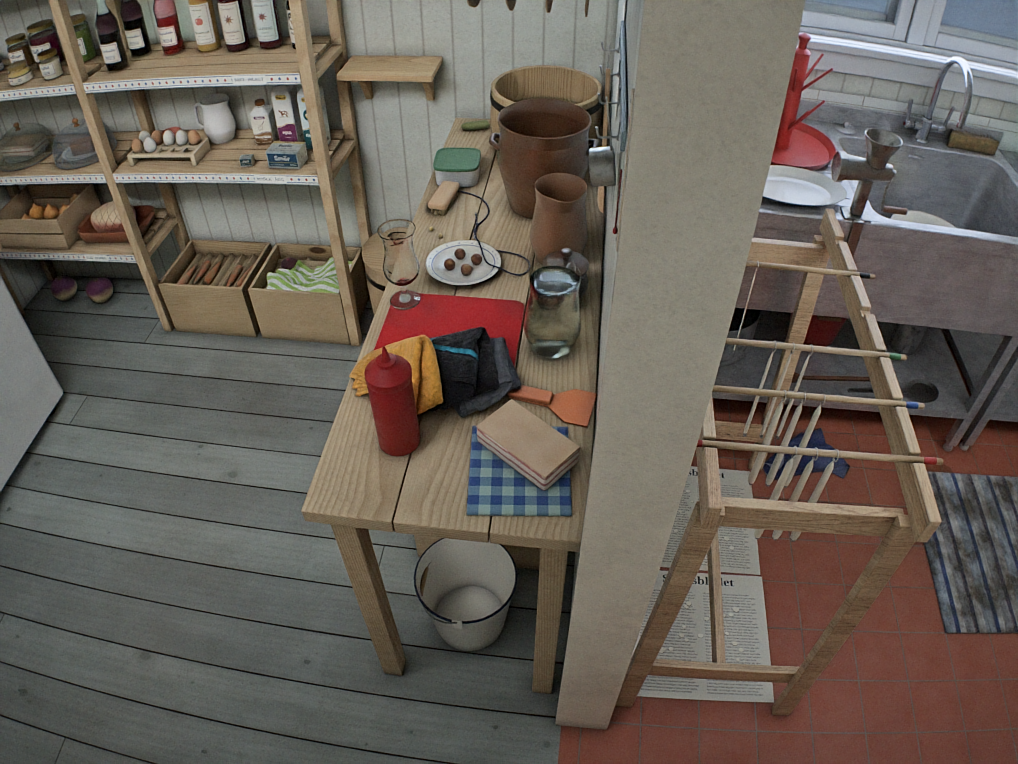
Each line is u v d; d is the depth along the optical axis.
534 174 1.747
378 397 1.215
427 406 1.370
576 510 1.241
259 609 1.941
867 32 2.014
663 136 0.629
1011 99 1.993
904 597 1.951
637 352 0.816
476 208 1.916
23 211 2.659
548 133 1.906
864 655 1.831
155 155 2.246
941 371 2.338
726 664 1.614
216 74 1.977
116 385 2.558
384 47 2.197
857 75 2.061
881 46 1.998
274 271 2.765
